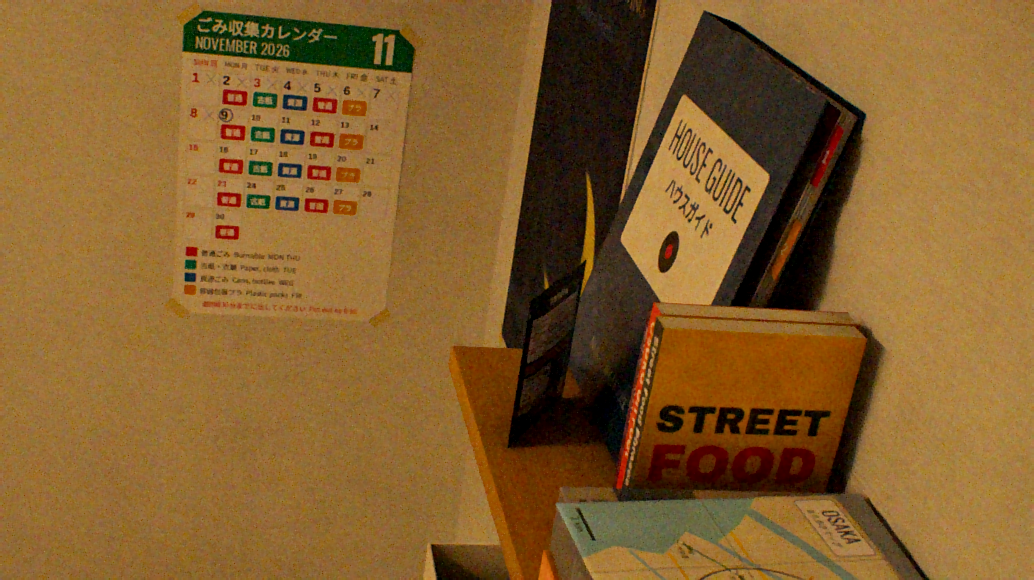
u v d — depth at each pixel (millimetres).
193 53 1648
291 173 1739
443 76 1725
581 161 1434
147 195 1714
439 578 1184
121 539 1921
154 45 1635
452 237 1824
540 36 1658
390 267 1824
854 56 826
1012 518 640
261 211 1752
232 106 1686
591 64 1416
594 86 1400
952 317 701
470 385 1038
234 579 1989
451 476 1988
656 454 768
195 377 1836
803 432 782
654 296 957
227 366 1839
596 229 1364
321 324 1840
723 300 854
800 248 837
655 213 995
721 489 788
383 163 1758
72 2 1595
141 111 1666
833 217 843
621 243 1043
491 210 1818
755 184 855
